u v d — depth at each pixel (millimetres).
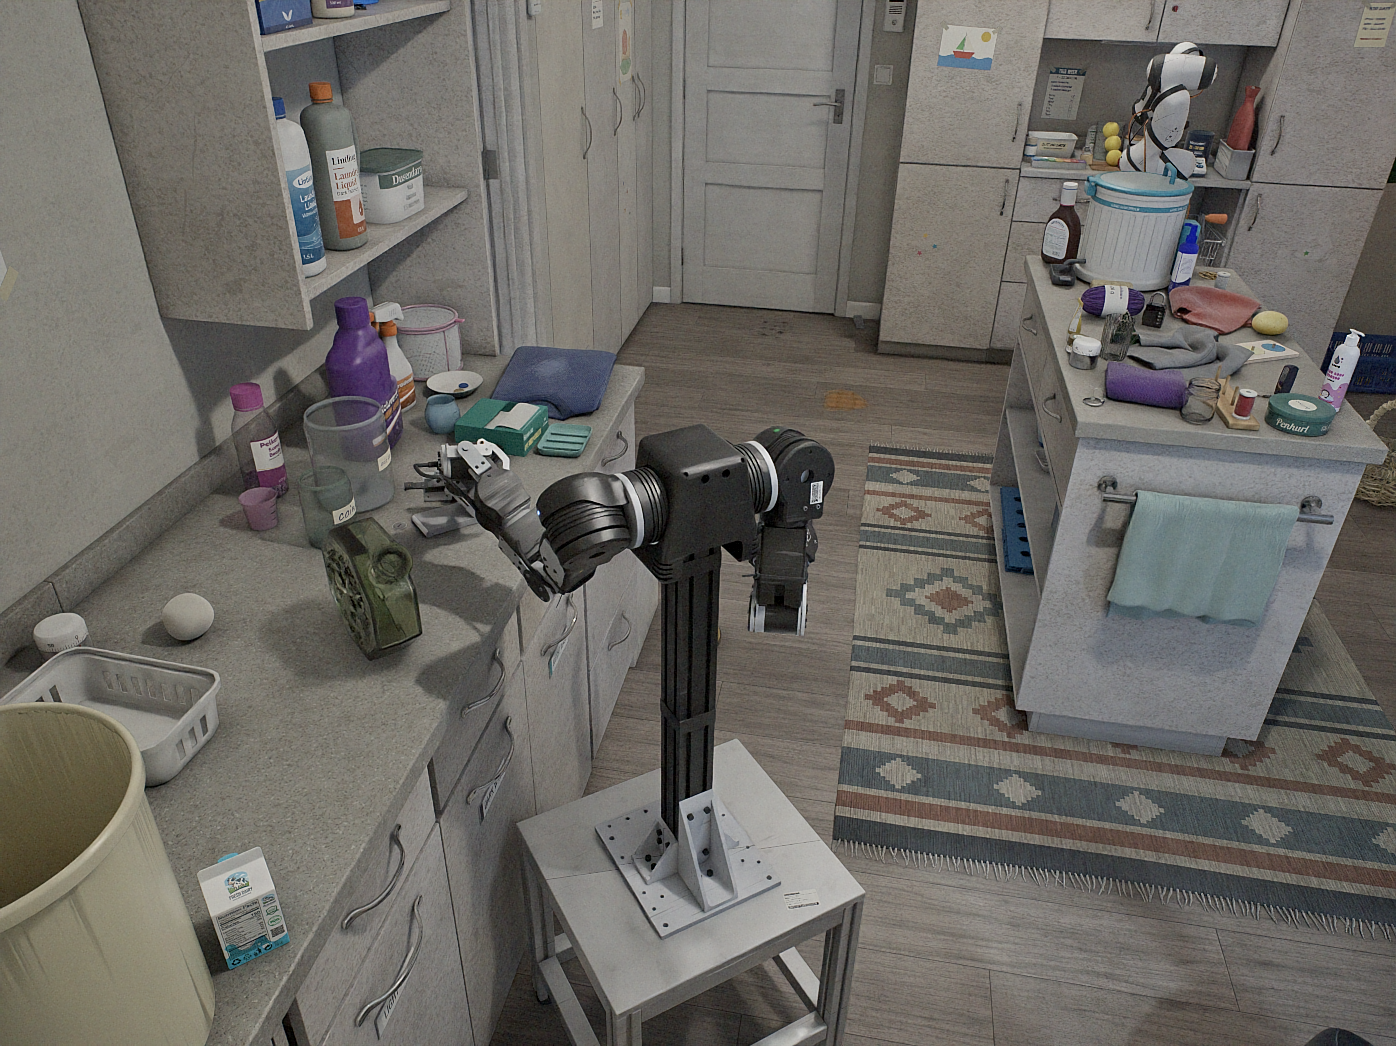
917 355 4881
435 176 2217
